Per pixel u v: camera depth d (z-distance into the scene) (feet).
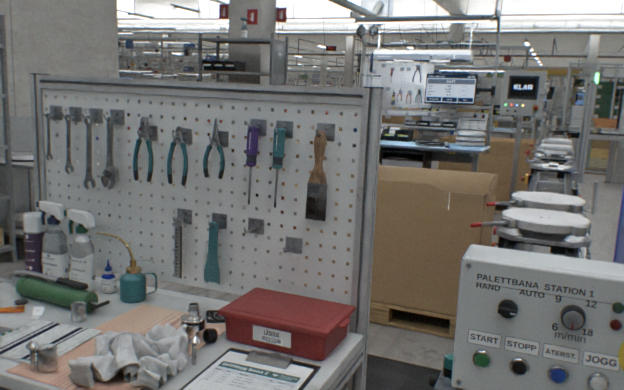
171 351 4.261
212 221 5.475
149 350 4.249
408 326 12.678
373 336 12.256
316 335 4.418
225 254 5.483
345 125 4.841
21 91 17.945
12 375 4.127
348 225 4.963
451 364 5.630
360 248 4.967
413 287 12.508
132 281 5.511
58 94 5.954
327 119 4.894
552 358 3.006
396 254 12.543
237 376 4.196
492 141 25.757
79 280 5.789
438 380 5.612
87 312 5.278
